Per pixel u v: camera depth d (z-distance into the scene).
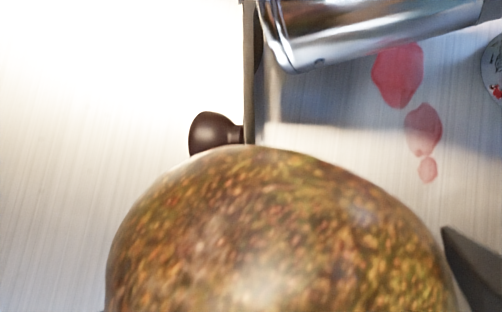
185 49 0.188
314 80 0.191
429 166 0.189
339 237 0.065
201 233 0.068
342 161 0.186
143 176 0.177
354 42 0.139
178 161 0.180
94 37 0.185
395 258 0.068
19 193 0.172
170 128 0.182
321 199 0.070
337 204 0.070
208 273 0.063
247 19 0.159
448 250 0.075
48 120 0.178
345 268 0.063
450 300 0.077
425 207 0.186
